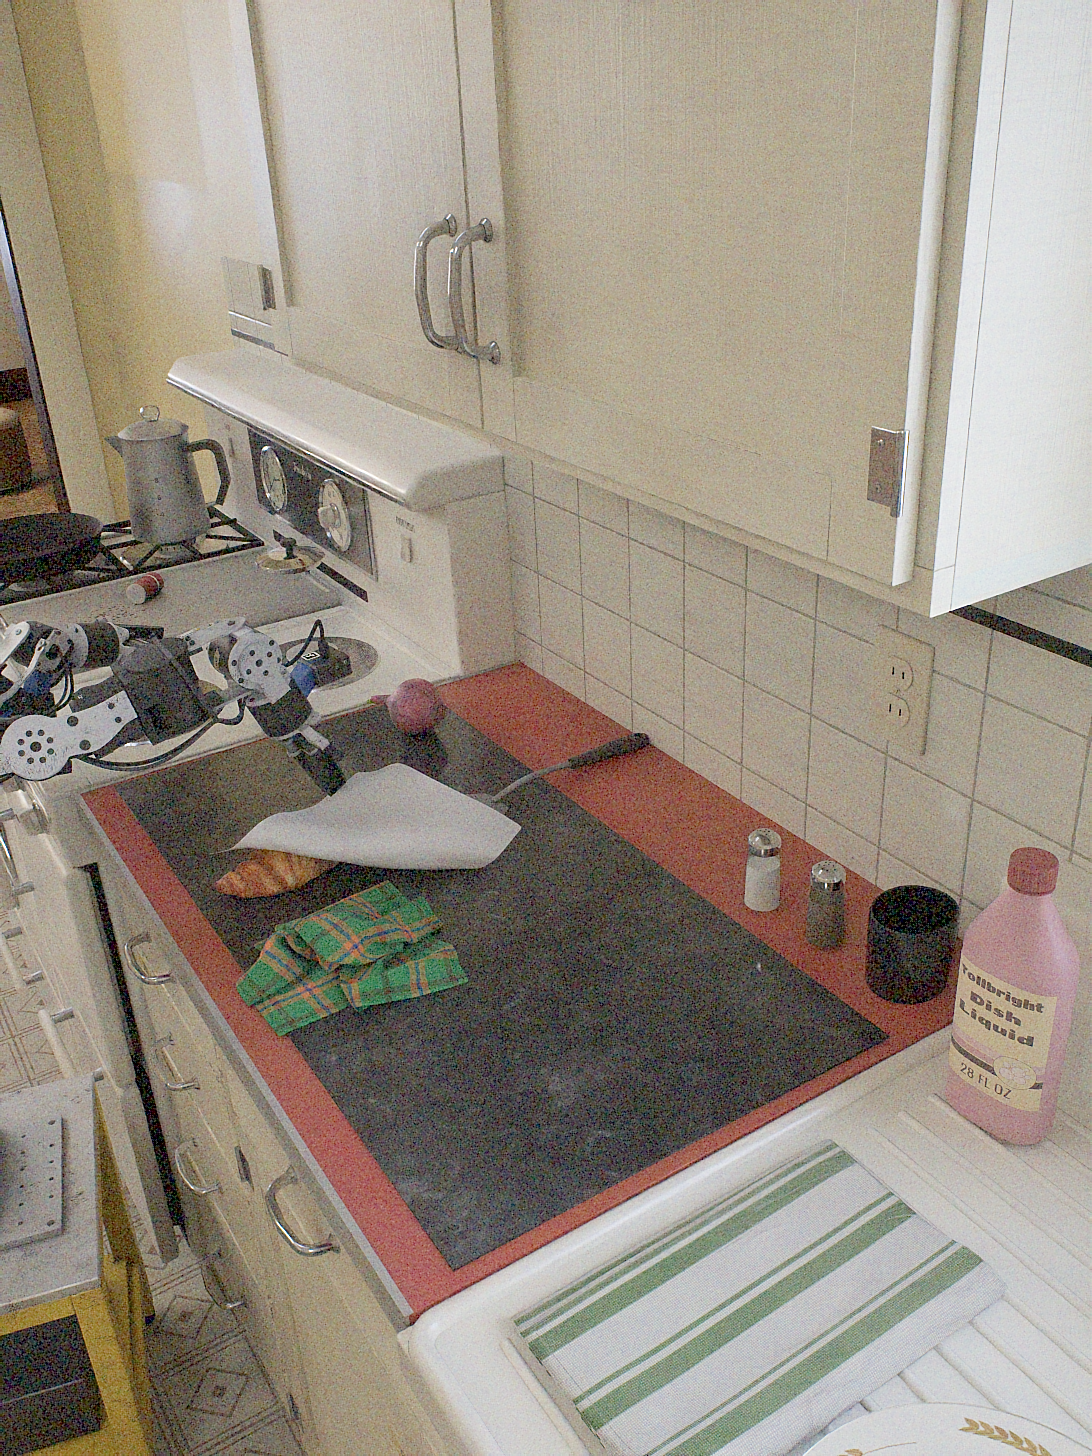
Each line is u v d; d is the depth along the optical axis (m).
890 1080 1.103
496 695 1.796
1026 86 0.666
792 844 1.427
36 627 1.551
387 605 2.021
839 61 0.704
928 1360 0.870
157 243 2.814
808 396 0.796
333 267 1.331
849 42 0.694
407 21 1.073
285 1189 1.285
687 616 1.503
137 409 3.340
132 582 2.206
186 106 2.434
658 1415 0.832
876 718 1.270
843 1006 1.180
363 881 1.397
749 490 0.857
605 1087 1.102
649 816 1.493
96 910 1.730
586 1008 1.194
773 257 0.788
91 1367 1.696
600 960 1.256
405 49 1.088
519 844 1.448
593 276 0.951
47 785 1.618
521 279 1.035
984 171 0.671
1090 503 0.823
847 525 0.788
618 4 0.844
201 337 2.739
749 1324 0.890
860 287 0.726
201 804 1.561
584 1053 1.140
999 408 0.744
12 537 2.371
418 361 1.211
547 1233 0.971
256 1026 1.197
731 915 1.316
